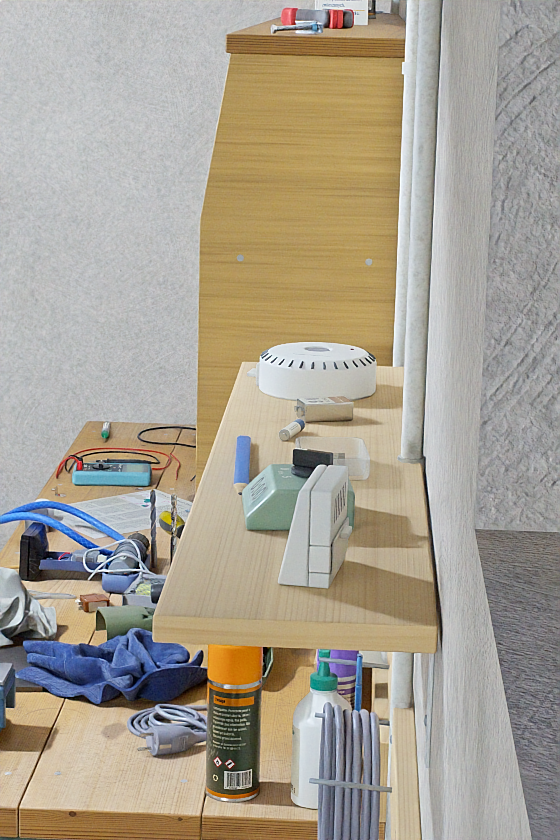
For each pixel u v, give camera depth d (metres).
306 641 1.147
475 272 0.941
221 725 2.230
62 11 4.425
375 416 1.694
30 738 2.423
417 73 1.469
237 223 2.066
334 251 2.068
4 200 4.531
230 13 4.407
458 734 0.945
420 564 1.263
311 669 2.693
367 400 1.759
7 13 4.432
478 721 0.804
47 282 4.571
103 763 2.352
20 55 4.453
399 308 2.046
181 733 2.382
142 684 2.537
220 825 2.215
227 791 2.246
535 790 0.592
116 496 3.566
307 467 1.367
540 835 0.561
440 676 1.154
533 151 0.838
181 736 2.380
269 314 2.087
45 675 2.611
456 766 0.953
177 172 4.496
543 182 0.841
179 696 2.578
